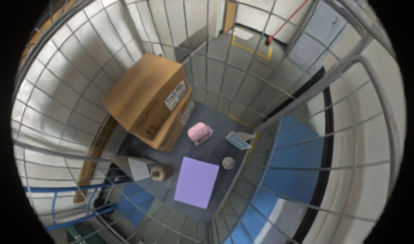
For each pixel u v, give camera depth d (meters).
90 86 0.352
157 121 0.427
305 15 0.743
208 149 0.668
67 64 0.187
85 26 0.174
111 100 0.324
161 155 0.643
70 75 0.223
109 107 0.314
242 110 0.957
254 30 1.480
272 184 0.540
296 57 1.127
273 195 0.515
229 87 1.036
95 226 0.332
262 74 1.123
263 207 0.490
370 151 0.057
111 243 0.302
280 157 0.597
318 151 0.604
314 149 0.611
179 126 0.614
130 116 0.305
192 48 1.187
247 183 0.749
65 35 0.114
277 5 0.898
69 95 0.251
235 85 1.048
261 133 0.890
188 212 0.526
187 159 0.522
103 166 0.603
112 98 0.327
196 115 0.741
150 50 0.613
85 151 0.420
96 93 0.404
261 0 0.953
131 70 0.374
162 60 0.389
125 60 0.485
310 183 0.523
